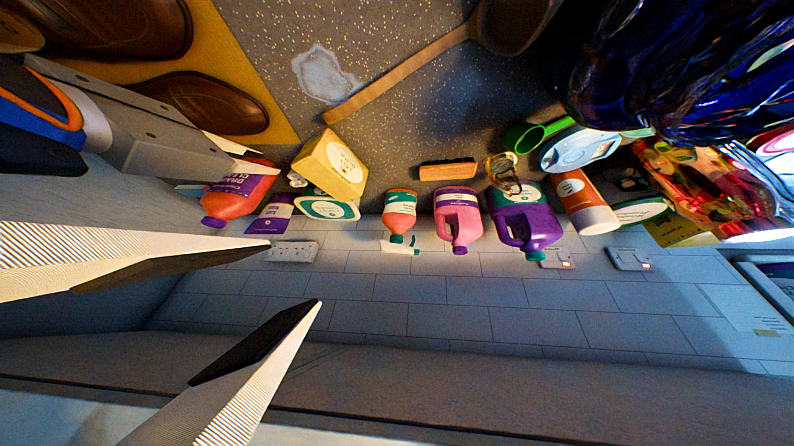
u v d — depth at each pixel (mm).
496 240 543
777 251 465
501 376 245
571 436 125
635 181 365
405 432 123
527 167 407
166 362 232
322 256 564
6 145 125
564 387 217
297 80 272
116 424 132
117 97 176
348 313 462
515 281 471
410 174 445
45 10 182
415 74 258
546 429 132
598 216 320
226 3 205
